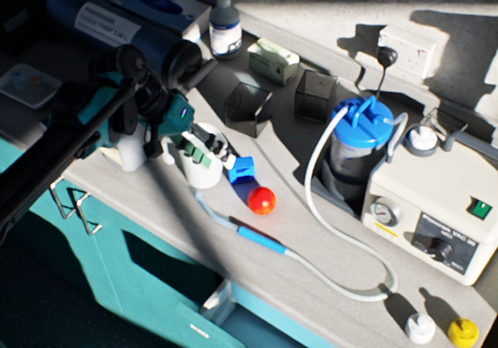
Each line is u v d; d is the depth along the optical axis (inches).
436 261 44.69
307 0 57.47
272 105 58.41
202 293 56.06
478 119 53.98
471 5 48.11
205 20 63.82
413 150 45.28
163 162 54.38
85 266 72.61
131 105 36.88
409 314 45.24
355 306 45.70
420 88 56.09
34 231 75.66
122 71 38.56
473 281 45.64
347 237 49.36
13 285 87.54
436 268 47.52
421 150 45.08
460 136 44.00
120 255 62.55
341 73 60.02
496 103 52.69
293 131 56.36
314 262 48.02
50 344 82.09
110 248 62.95
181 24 61.87
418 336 43.18
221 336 45.92
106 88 37.04
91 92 36.72
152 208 51.39
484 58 50.51
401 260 48.00
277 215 50.76
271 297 46.32
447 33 51.01
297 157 54.48
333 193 50.62
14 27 66.09
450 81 53.99
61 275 82.11
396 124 56.68
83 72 61.62
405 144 45.81
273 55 59.14
